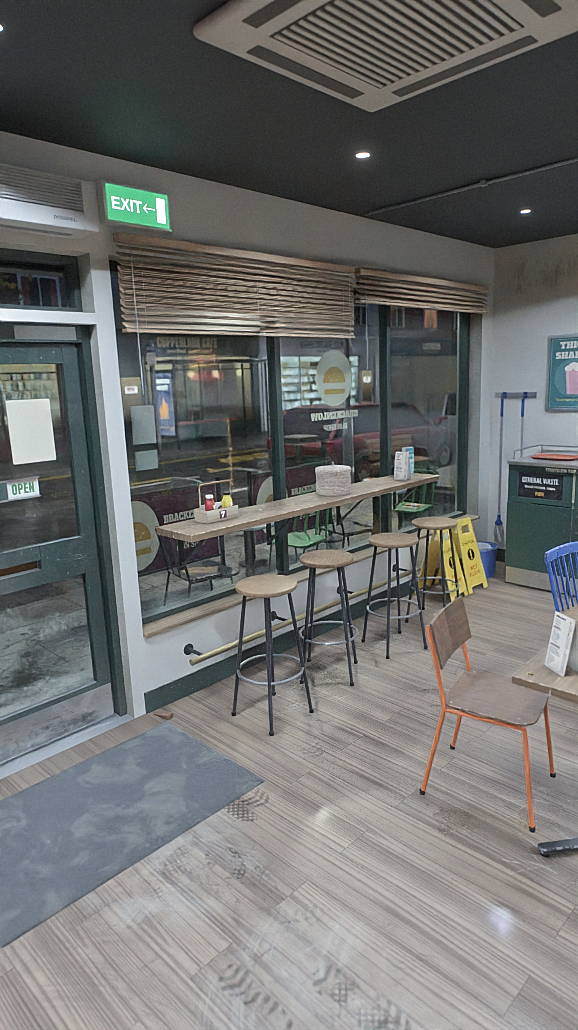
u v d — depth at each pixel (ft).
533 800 9.027
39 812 9.143
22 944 7.002
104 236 10.166
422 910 7.248
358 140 9.777
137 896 7.599
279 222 12.746
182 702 12.171
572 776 9.525
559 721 11.022
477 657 13.611
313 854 8.162
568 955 6.624
